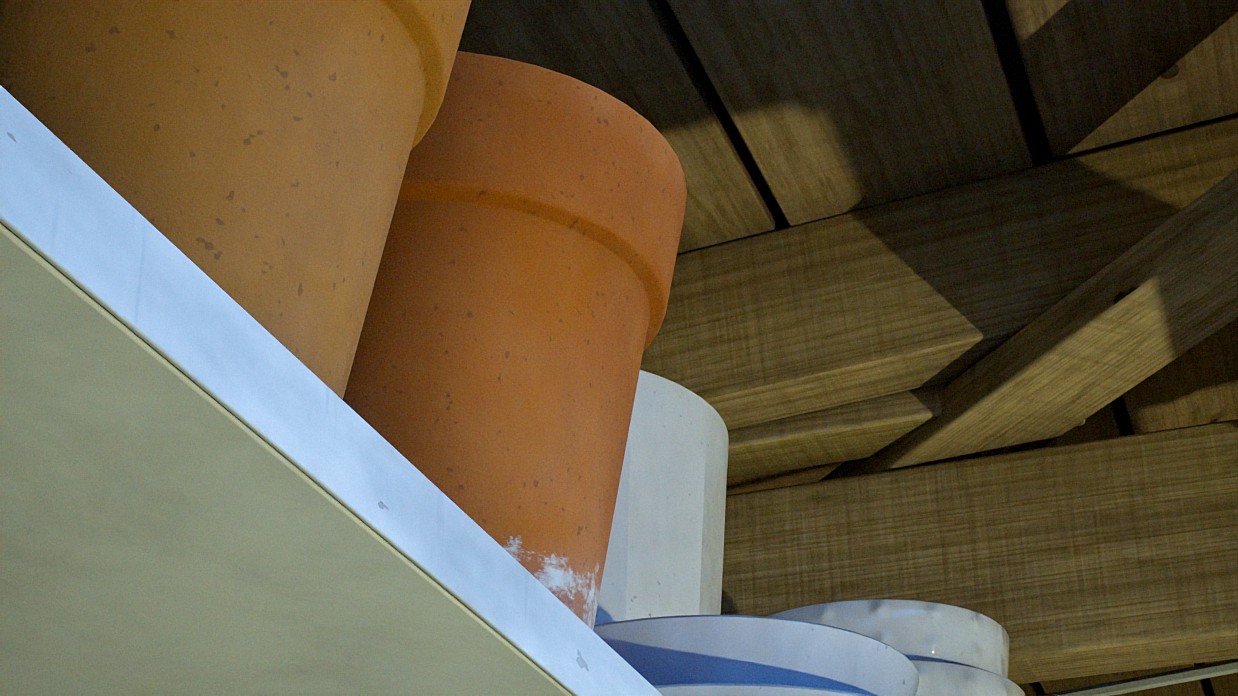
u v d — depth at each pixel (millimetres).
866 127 1103
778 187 1147
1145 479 1140
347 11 365
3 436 316
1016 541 1149
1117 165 1133
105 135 338
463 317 457
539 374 462
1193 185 1113
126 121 339
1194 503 1126
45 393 303
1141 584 1117
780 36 1026
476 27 1000
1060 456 1162
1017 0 1022
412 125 392
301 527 350
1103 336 1072
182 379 300
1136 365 1104
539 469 457
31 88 341
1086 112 1114
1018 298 1118
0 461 324
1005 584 1141
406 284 457
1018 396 1125
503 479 451
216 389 306
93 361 294
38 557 360
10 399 305
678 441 951
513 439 454
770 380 1146
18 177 264
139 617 387
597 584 476
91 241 279
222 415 311
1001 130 1116
